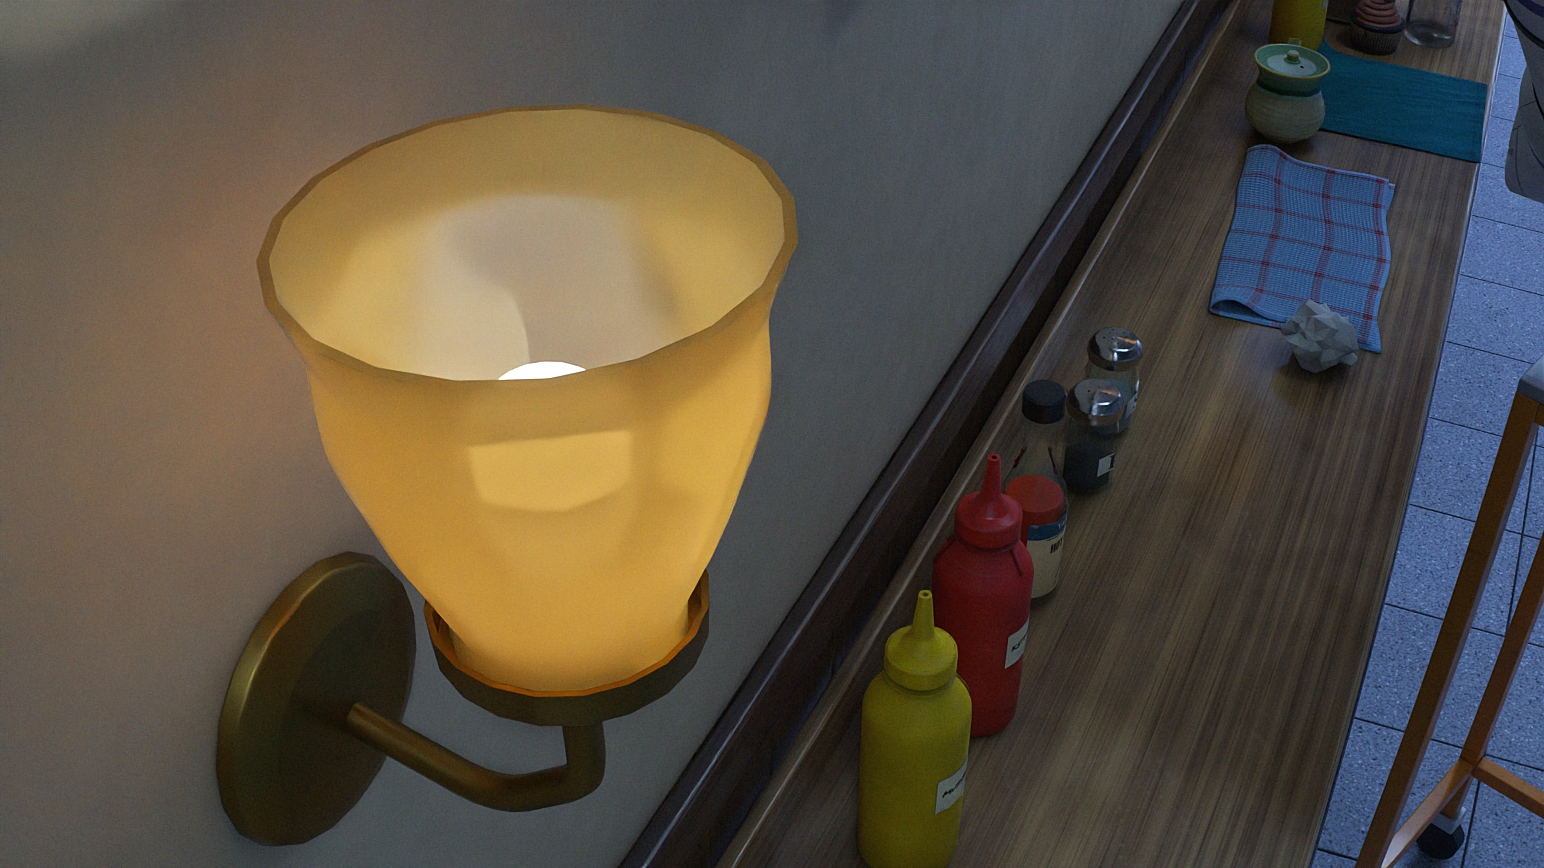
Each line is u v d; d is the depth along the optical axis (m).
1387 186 1.606
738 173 0.417
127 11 0.394
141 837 0.480
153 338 0.436
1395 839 2.003
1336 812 2.292
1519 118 1.413
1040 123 1.245
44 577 0.418
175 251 0.435
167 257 0.433
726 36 0.713
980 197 1.143
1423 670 2.503
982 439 1.235
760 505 0.900
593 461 0.366
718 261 0.431
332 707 0.533
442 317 0.453
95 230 0.405
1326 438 1.301
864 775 0.945
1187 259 1.507
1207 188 1.607
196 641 0.485
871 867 0.984
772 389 0.872
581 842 0.793
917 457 1.108
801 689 1.055
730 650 0.916
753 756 0.954
